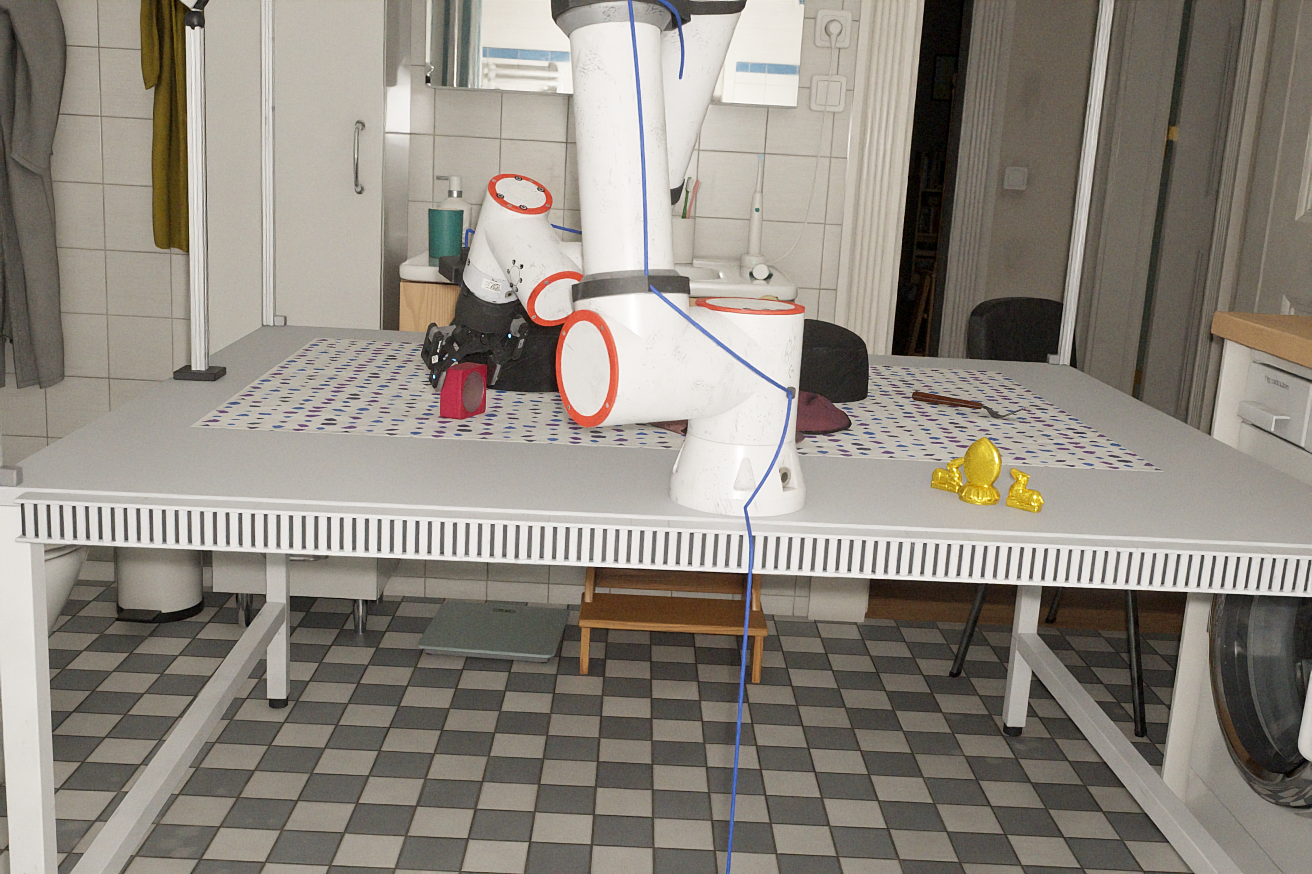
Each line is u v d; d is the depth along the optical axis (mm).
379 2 2704
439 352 1734
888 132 3069
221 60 2727
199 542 1354
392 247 2932
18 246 3089
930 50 13614
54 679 2716
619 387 1298
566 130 3074
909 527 1406
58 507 1342
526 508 1394
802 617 3315
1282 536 1450
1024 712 2692
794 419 1440
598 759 2502
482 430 1737
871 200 3100
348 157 2769
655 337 1318
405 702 2701
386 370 2118
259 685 2743
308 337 2398
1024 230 4871
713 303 1423
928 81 13678
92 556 3284
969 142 4784
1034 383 2344
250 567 2955
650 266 1329
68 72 3041
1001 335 2954
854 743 2630
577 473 1549
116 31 3023
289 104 2746
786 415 1397
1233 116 3721
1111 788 2502
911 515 1450
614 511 1401
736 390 1382
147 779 1880
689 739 2607
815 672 2973
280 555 2574
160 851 2109
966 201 4831
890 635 3226
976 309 2929
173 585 3042
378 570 2979
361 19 2711
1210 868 1811
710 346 1354
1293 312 2995
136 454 1523
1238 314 2153
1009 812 2388
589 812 2305
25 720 1430
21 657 1415
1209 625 2182
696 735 2626
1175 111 4785
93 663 2805
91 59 3036
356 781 2367
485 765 2454
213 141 2761
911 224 10251
